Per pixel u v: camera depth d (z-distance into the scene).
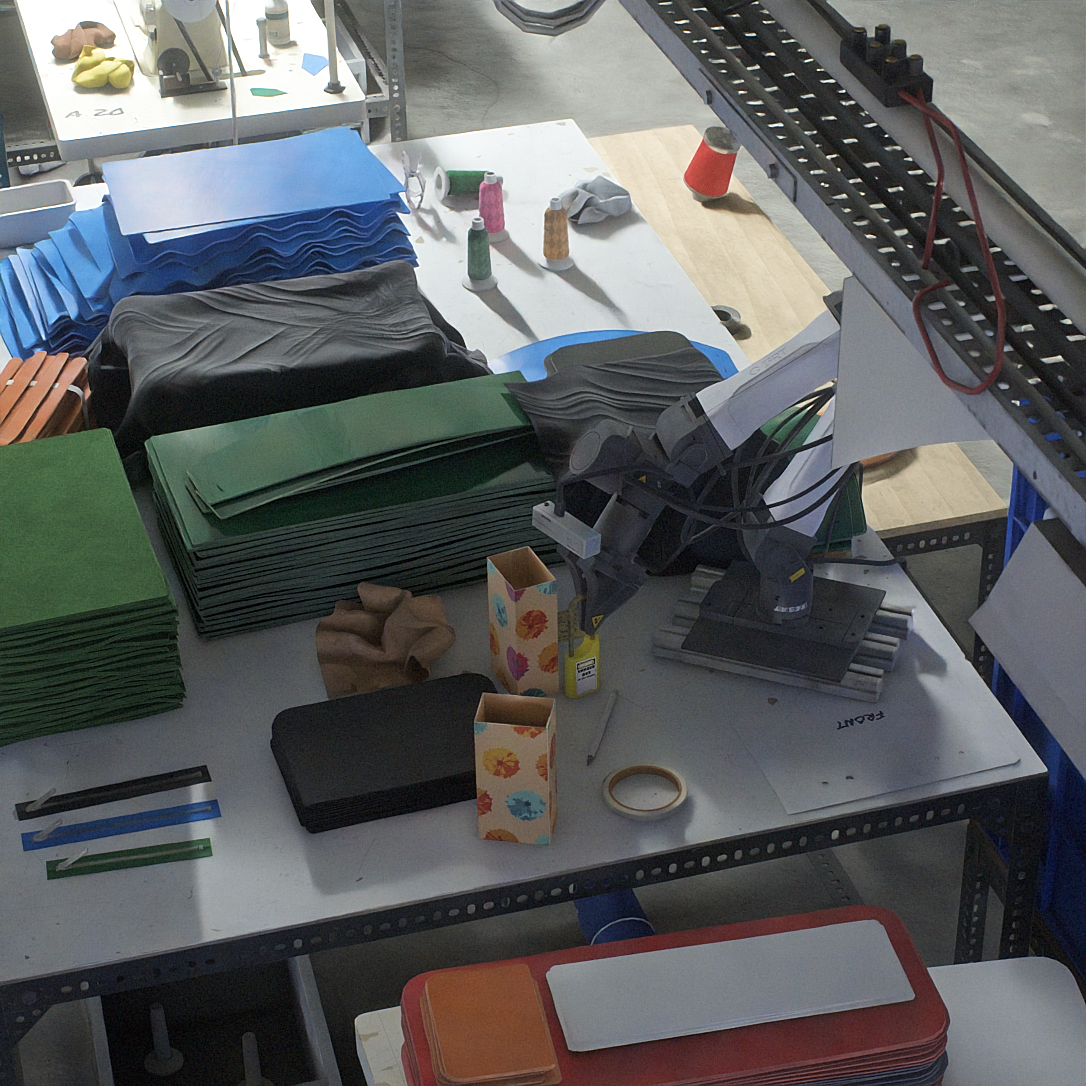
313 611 3.172
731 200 4.826
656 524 3.196
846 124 1.640
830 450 2.947
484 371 3.462
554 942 3.798
